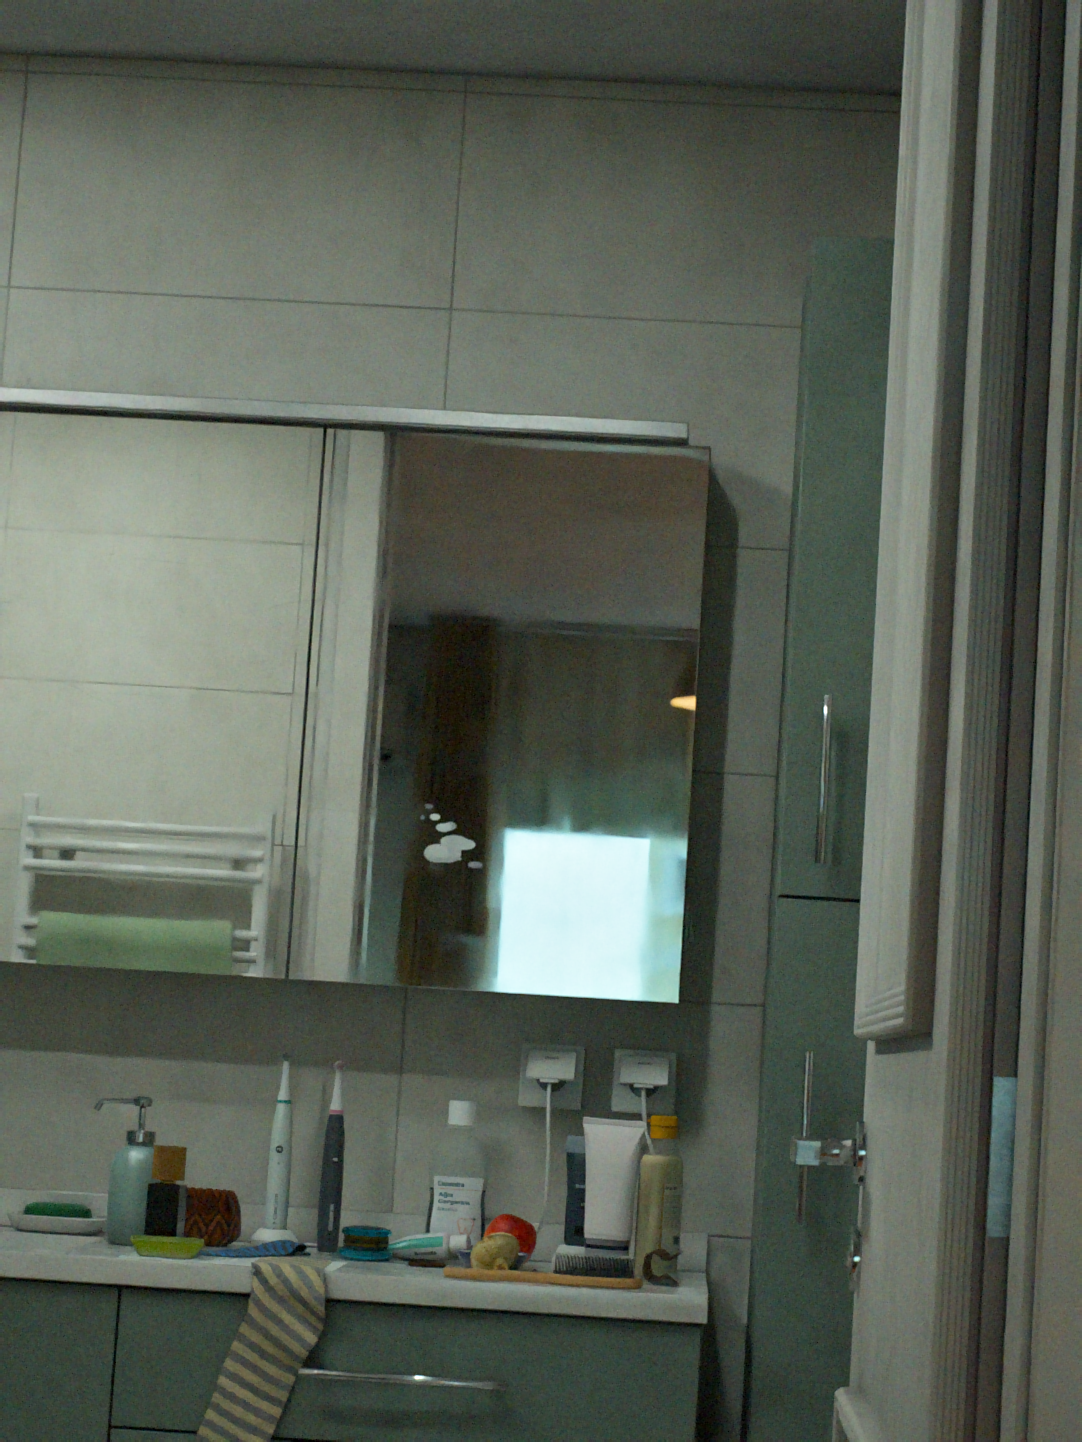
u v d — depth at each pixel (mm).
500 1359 3798
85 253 4448
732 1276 4260
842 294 3990
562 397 4398
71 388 4429
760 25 4167
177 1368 3813
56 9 4279
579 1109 4250
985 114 1988
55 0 4242
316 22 4267
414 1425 3794
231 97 4464
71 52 4464
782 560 4362
